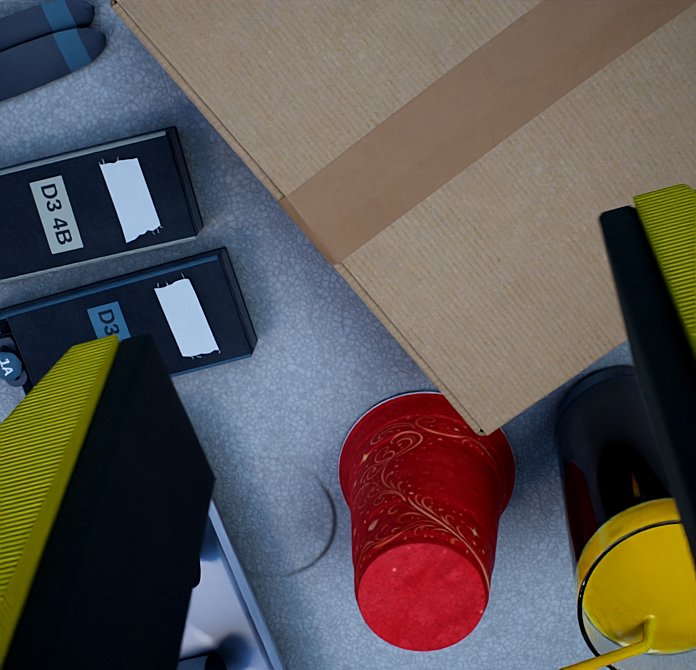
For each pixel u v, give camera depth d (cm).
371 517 51.1
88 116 54.6
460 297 46.3
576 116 43.7
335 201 45.2
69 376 6.8
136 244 54.6
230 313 55.3
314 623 62.4
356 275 46.2
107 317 55.8
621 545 45.1
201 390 58.6
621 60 42.9
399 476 52.4
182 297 55.2
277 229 55.7
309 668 63.3
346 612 62.0
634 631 46.2
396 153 44.4
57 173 53.8
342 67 43.7
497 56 43.1
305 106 44.2
